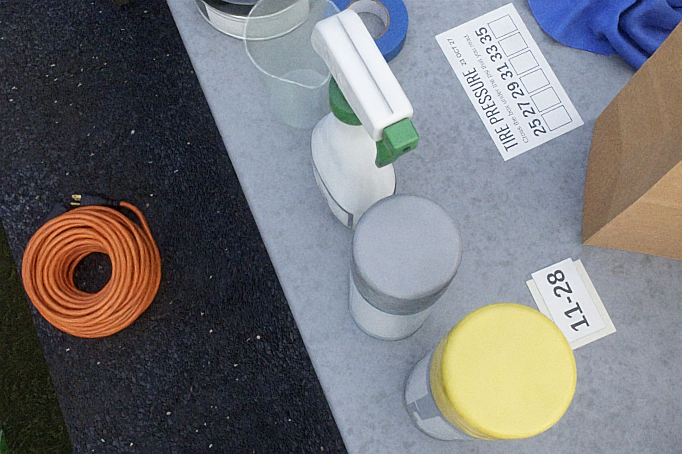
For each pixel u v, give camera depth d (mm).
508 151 637
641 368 591
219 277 1362
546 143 639
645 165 529
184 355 1325
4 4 1502
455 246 434
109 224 1307
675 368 591
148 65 1470
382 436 576
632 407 583
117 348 1327
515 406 355
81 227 1329
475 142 639
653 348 595
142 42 1483
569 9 654
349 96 424
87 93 1454
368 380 587
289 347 1330
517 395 357
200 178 1410
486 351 362
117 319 1292
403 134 402
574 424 579
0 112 1442
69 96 1452
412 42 663
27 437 1291
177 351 1327
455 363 360
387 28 645
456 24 668
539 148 638
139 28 1491
